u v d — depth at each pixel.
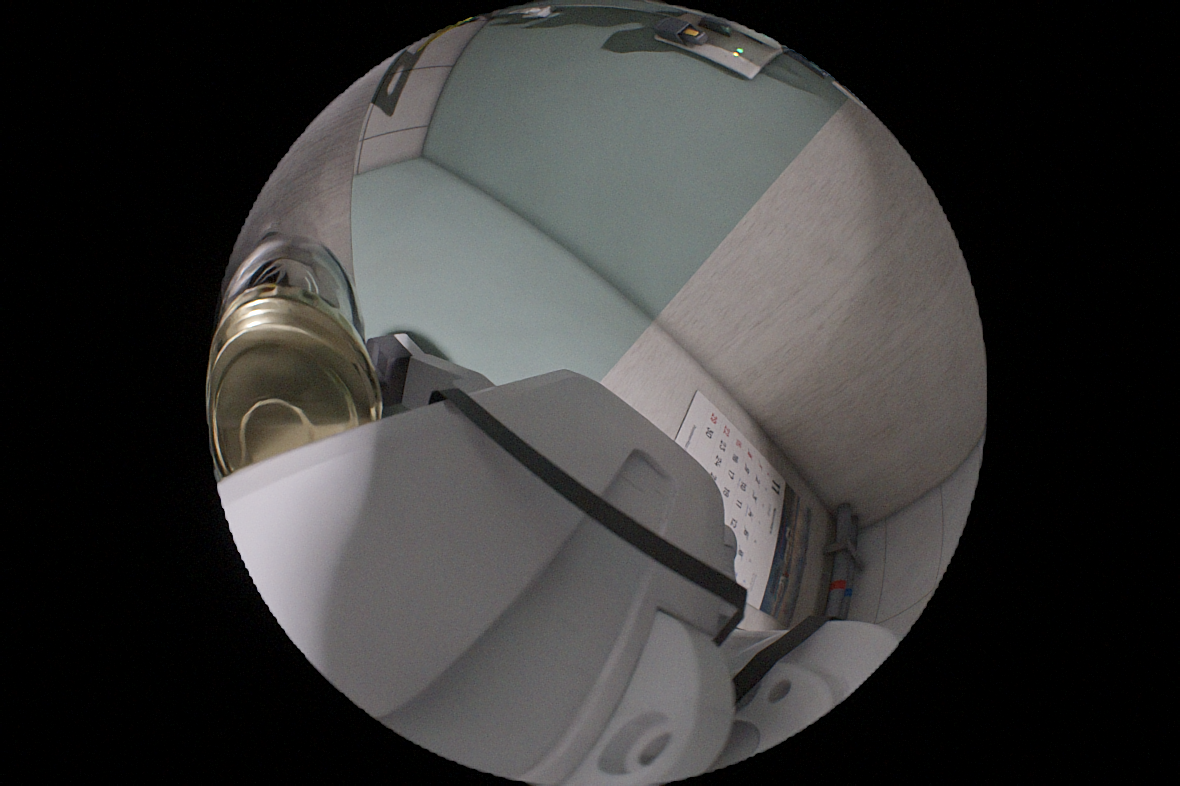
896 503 0.567
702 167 0.462
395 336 0.080
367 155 0.518
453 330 0.471
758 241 0.502
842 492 0.701
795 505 0.669
